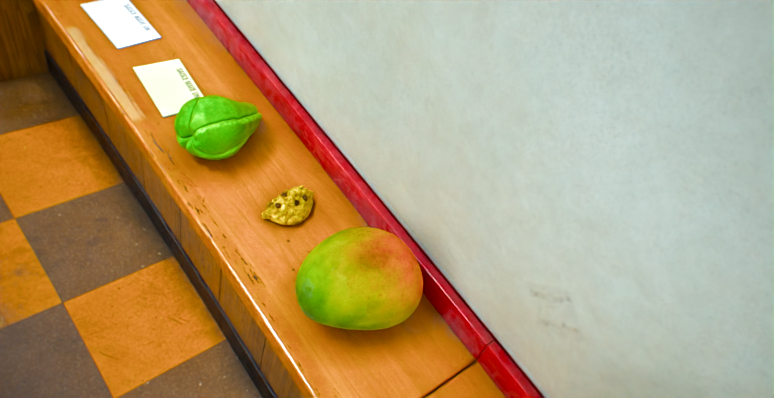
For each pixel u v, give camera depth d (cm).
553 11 57.8
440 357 84.5
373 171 91.4
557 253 68.4
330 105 94.1
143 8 112.5
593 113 58.3
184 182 92.5
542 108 62.7
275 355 153.3
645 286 61.2
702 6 48.1
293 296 85.2
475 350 84.6
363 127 89.2
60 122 212.4
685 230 55.7
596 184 61.0
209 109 89.5
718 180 51.8
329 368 80.3
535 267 72.0
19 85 217.9
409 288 78.8
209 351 176.7
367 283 76.4
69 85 210.6
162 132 97.2
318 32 89.3
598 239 63.3
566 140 61.8
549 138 63.4
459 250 82.1
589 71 57.1
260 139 100.5
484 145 71.1
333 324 78.2
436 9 69.2
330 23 86.2
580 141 60.6
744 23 46.4
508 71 64.4
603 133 58.3
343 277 76.3
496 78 66.0
